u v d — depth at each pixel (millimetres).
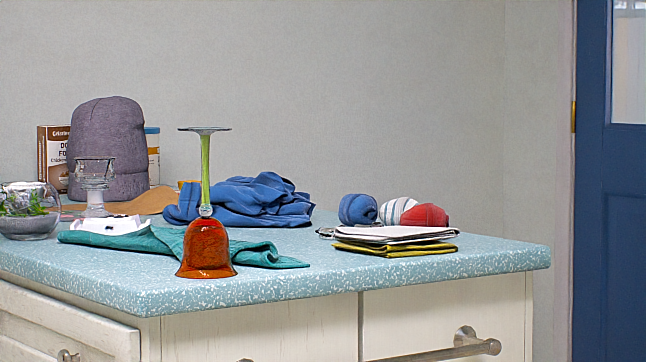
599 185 3649
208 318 1823
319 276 1901
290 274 1878
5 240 2240
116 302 1795
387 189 3704
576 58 3697
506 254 2107
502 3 3899
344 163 3612
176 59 3293
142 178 2924
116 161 2855
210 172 3372
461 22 3814
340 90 3587
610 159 3611
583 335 3730
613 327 3641
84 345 1917
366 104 3640
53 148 2997
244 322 1857
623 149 3570
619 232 3602
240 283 1826
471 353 2009
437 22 3763
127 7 3206
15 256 2094
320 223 2474
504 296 2138
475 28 3846
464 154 3857
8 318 2164
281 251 2104
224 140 3389
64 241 2192
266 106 3454
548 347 3829
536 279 3856
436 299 2056
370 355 1990
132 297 1753
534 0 3803
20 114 3070
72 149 2867
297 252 2092
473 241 2220
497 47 3901
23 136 3078
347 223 2411
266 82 3449
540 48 3793
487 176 3915
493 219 3941
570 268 3756
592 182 3671
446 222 2232
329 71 3561
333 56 3565
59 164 3010
